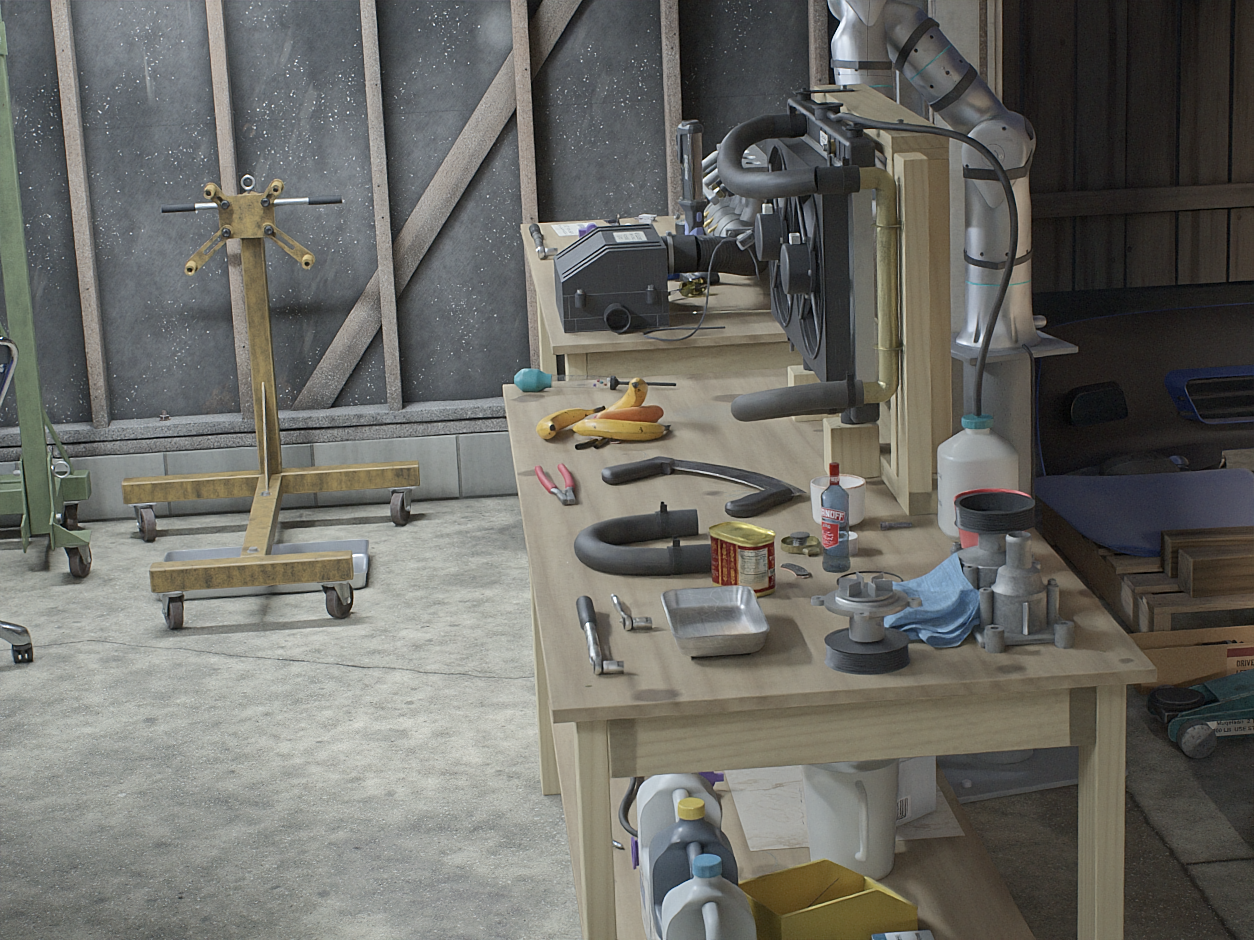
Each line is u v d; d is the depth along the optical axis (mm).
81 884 4507
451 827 4691
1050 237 9413
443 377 6952
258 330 6561
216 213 6781
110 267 6794
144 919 4350
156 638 5868
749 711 3050
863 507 3691
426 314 6902
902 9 4621
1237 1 9242
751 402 3742
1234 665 5227
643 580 3485
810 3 6724
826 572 3486
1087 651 3119
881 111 3995
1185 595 5463
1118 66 9262
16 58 6631
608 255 4846
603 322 4879
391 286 6783
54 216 6745
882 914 3652
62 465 6833
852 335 3861
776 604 3355
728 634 3118
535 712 5276
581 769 3051
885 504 3811
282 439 6870
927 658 3118
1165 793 4707
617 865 4003
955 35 5365
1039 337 4681
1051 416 6913
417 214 6806
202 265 6408
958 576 3282
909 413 3704
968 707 3074
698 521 3763
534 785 4878
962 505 3322
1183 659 5214
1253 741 4945
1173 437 7126
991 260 4601
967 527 3273
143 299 6824
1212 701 5046
